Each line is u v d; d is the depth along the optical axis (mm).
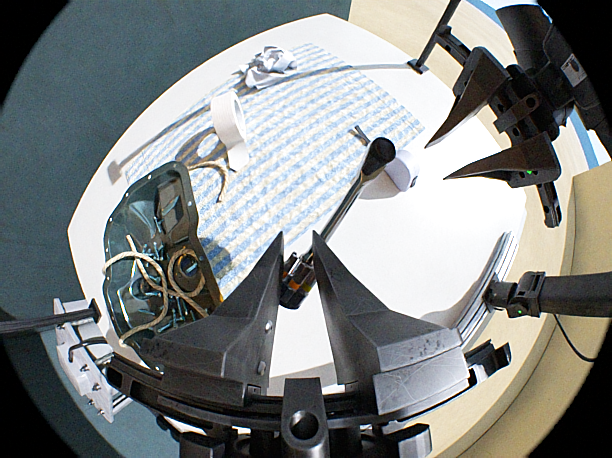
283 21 515
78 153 323
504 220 311
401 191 319
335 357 71
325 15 417
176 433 740
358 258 304
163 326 263
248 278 70
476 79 55
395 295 295
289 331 288
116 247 245
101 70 202
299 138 329
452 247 305
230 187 317
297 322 290
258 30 504
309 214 310
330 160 323
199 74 369
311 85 349
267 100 343
